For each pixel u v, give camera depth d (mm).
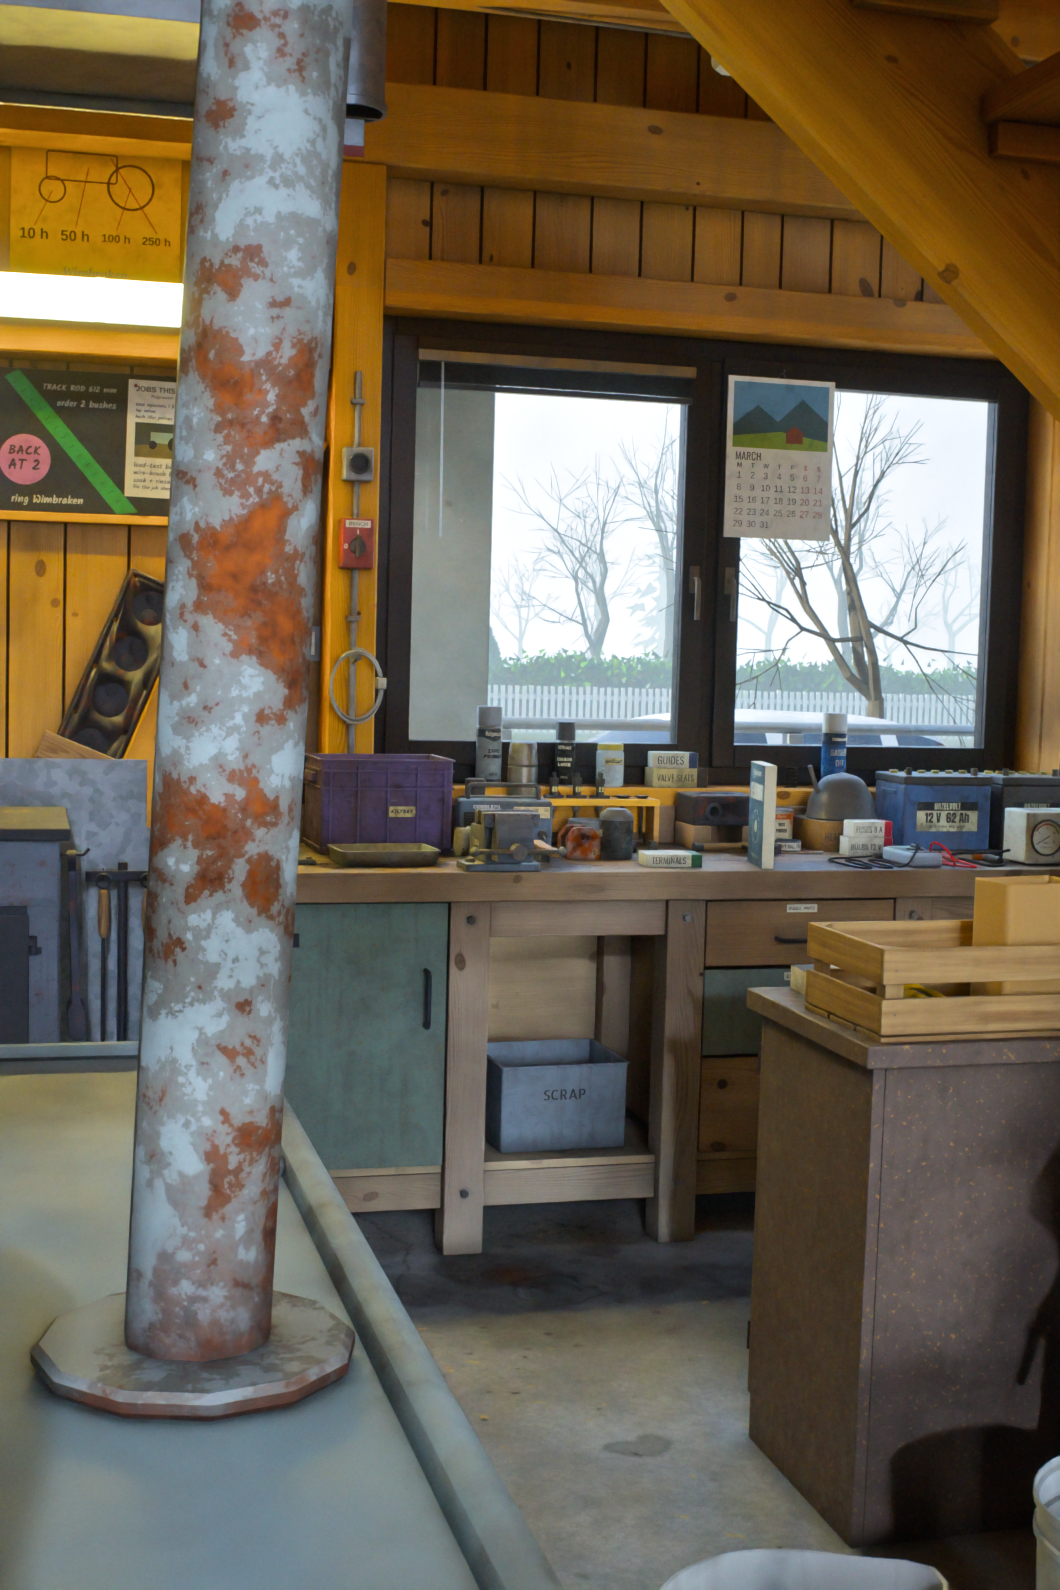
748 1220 4450
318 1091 4032
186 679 292
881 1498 2808
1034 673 5078
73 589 4505
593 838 4336
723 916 4239
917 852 4358
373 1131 4070
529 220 4715
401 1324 317
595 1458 3103
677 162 4657
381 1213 4430
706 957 4237
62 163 4411
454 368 4636
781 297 4761
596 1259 4135
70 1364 295
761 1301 3152
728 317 4729
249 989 297
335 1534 250
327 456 4562
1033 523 5085
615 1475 3039
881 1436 2799
